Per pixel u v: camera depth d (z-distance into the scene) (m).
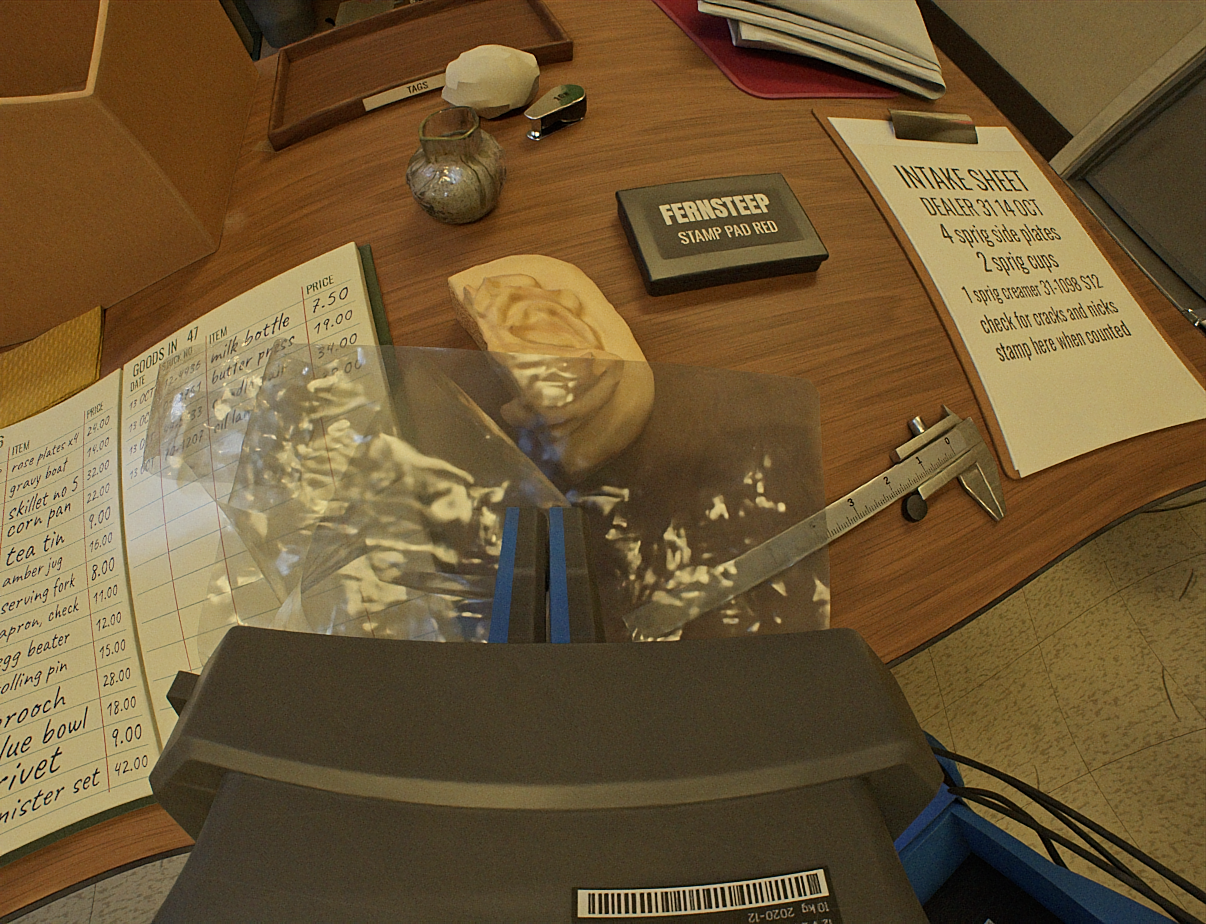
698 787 0.056
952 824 0.292
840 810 0.052
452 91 0.341
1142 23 1.177
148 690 0.237
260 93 0.415
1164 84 1.165
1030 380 0.295
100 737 0.224
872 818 0.051
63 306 0.316
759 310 0.314
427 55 0.404
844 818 0.051
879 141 0.362
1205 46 1.103
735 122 0.369
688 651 0.073
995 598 0.259
